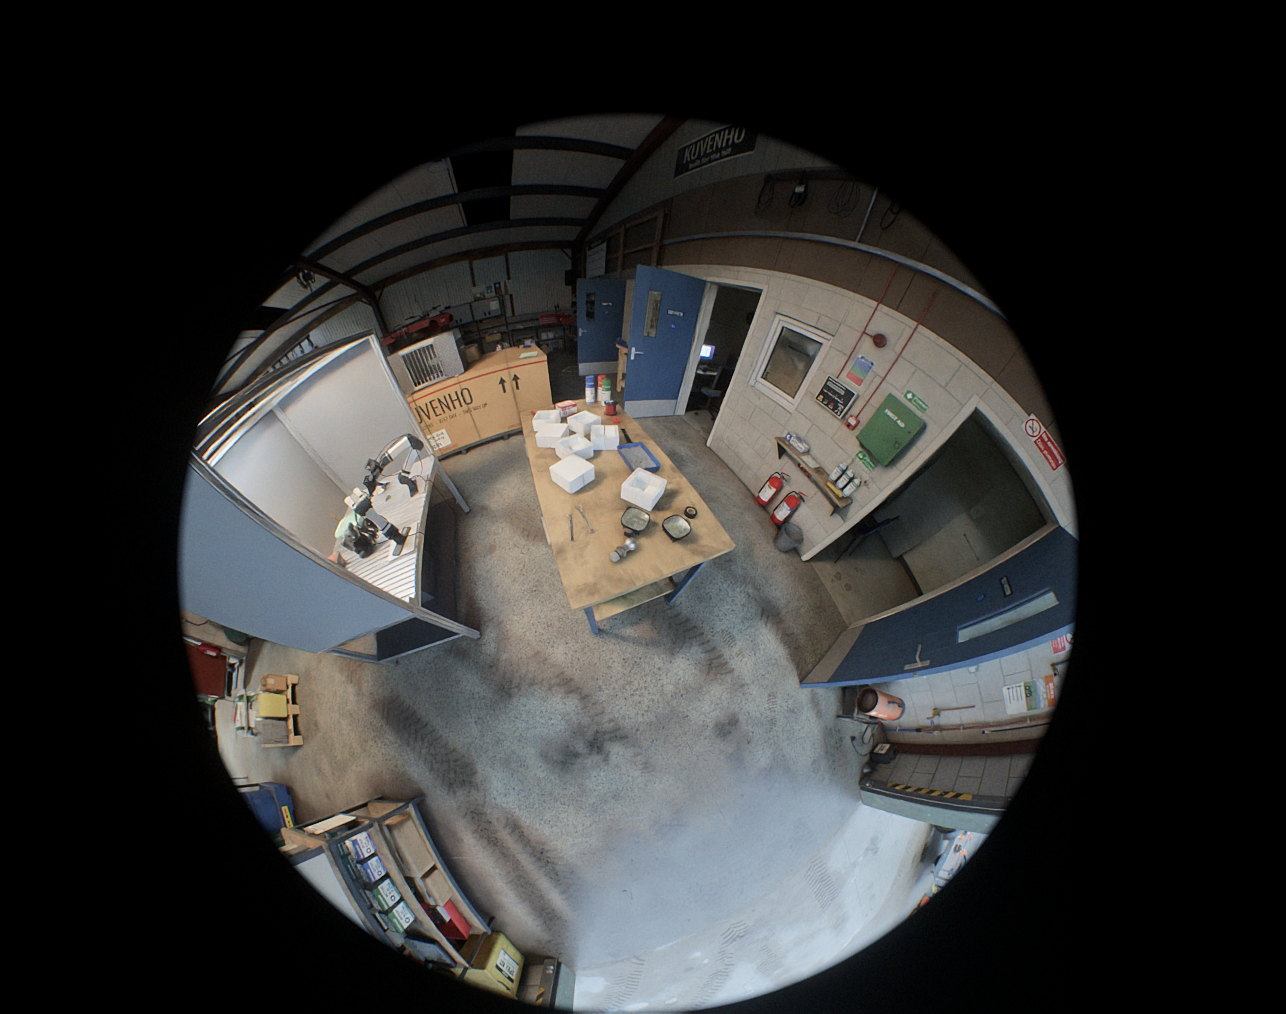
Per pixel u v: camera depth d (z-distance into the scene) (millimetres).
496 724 1159
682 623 1636
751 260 842
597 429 1169
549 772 1056
